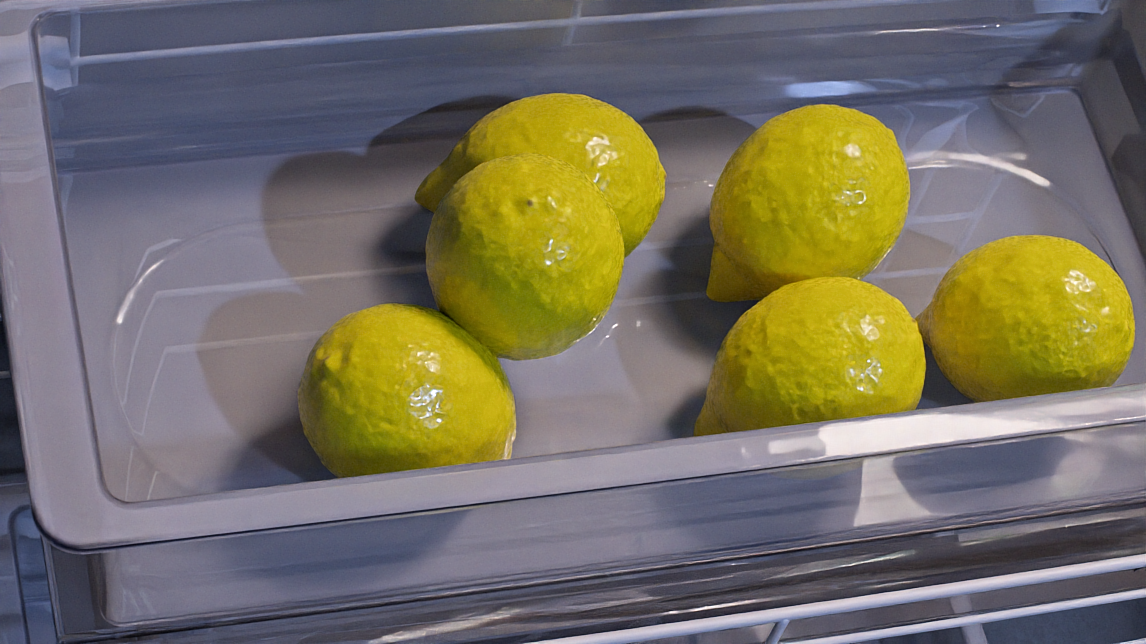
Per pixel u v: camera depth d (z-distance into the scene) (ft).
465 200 2.561
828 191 2.756
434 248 2.587
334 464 2.572
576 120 2.741
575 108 2.755
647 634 2.518
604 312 2.627
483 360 2.589
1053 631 4.240
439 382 2.536
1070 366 2.723
